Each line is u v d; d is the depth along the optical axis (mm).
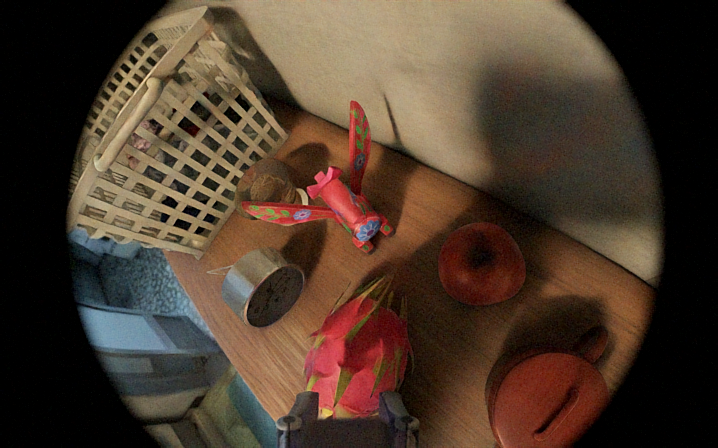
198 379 1173
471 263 205
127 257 1663
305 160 377
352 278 292
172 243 328
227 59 271
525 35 113
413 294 264
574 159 159
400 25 157
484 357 225
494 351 224
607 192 160
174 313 1443
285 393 272
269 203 212
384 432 59
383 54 193
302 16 207
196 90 259
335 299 290
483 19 120
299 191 349
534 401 158
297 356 282
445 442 210
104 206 235
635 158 122
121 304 1664
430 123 236
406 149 315
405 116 253
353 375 177
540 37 108
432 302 256
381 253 291
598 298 207
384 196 314
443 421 217
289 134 405
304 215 242
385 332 199
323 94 326
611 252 210
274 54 306
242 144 409
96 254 1927
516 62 130
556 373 160
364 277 288
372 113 290
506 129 180
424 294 261
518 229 251
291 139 402
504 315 231
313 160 372
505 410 163
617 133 120
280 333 298
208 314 343
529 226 249
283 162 391
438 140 252
